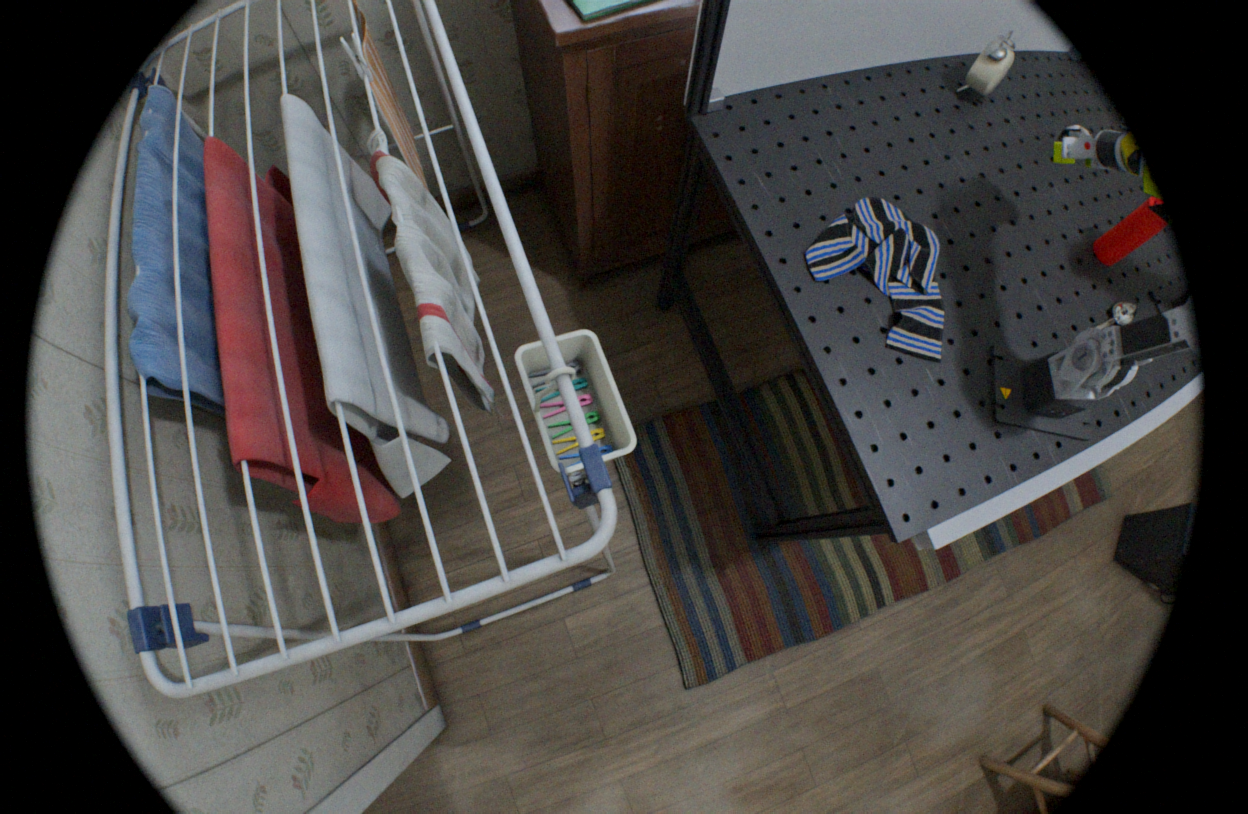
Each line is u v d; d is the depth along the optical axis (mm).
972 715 1269
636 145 1066
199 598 640
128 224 700
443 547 1374
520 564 1366
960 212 823
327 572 1012
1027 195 839
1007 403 726
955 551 1375
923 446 717
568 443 703
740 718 1273
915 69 911
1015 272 796
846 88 890
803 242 800
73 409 515
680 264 1313
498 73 1251
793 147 849
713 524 1394
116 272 587
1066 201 840
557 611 1337
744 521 1397
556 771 1235
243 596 734
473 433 1456
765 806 1215
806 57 840
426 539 1379
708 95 823
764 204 817
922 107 884
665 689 1290
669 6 759
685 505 1406
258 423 544
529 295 570
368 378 592
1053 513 1404
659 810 1212
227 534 749
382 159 604
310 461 626
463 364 630
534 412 634
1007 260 801
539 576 496
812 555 1376
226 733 587
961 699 1281
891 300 776
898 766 1238
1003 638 1322
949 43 891
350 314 600
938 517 691
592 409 724
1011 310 777
